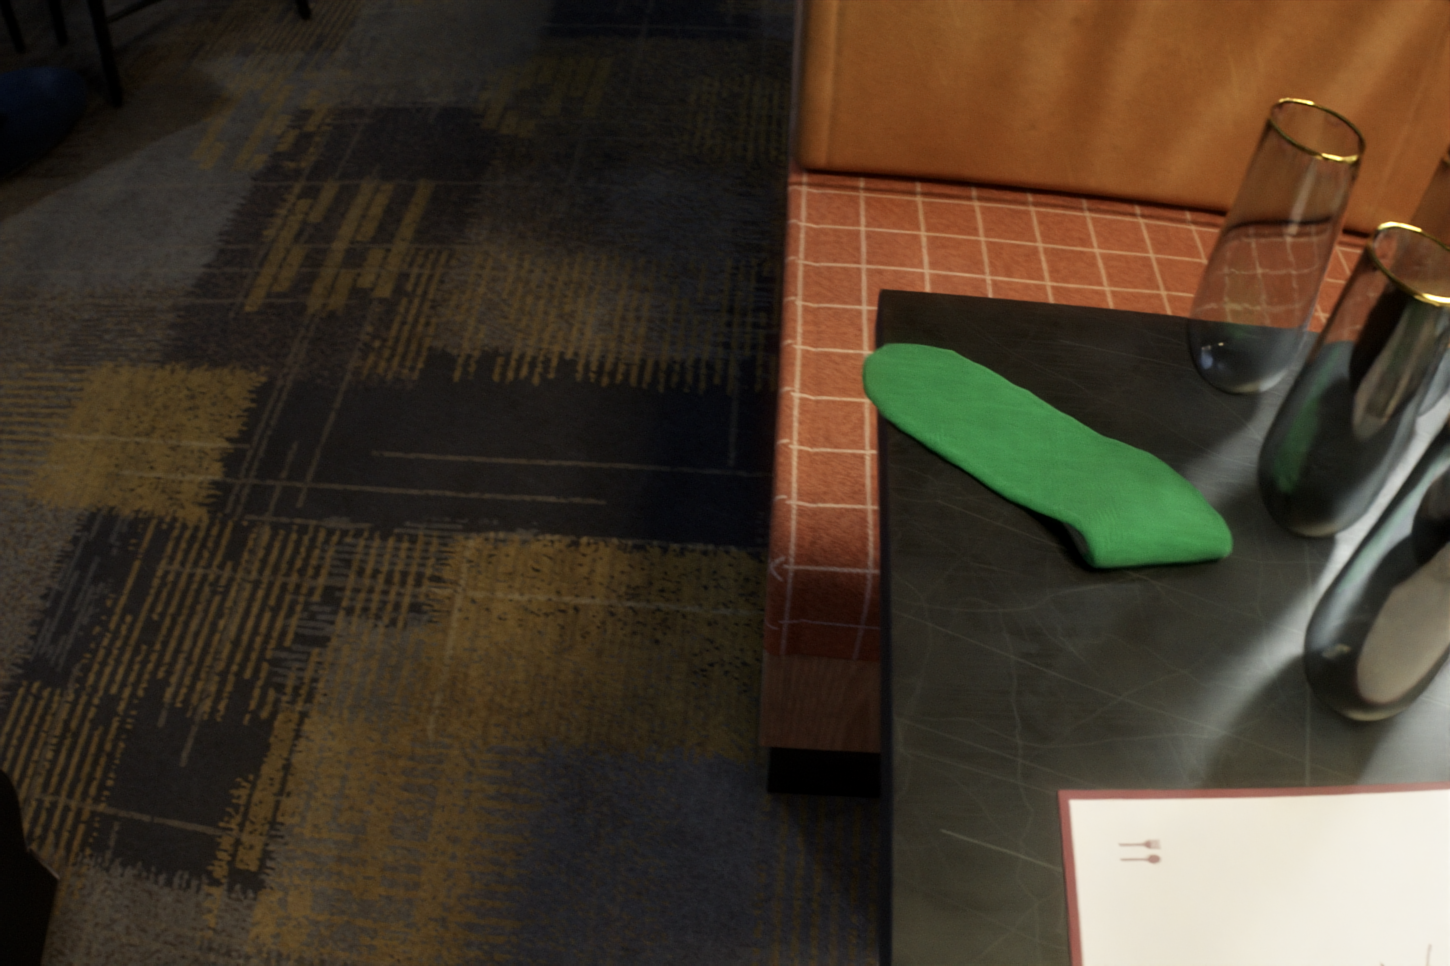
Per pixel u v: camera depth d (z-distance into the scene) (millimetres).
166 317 1703
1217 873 410
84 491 1482
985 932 400
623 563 1426
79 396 1596
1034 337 593
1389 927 392
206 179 1935
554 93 2088
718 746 1274
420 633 1357
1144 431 553
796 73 1320
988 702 460
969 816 429
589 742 1274
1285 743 446
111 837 1172
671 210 1860
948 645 476
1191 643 477
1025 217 1153
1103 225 1151
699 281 1751
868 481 932
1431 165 1065
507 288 1737
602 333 1677
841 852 1197
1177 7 977
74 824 1178
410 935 1127
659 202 1874
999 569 501
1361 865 409
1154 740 448
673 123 2023
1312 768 438
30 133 2029
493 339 1667
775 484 932
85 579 1390
